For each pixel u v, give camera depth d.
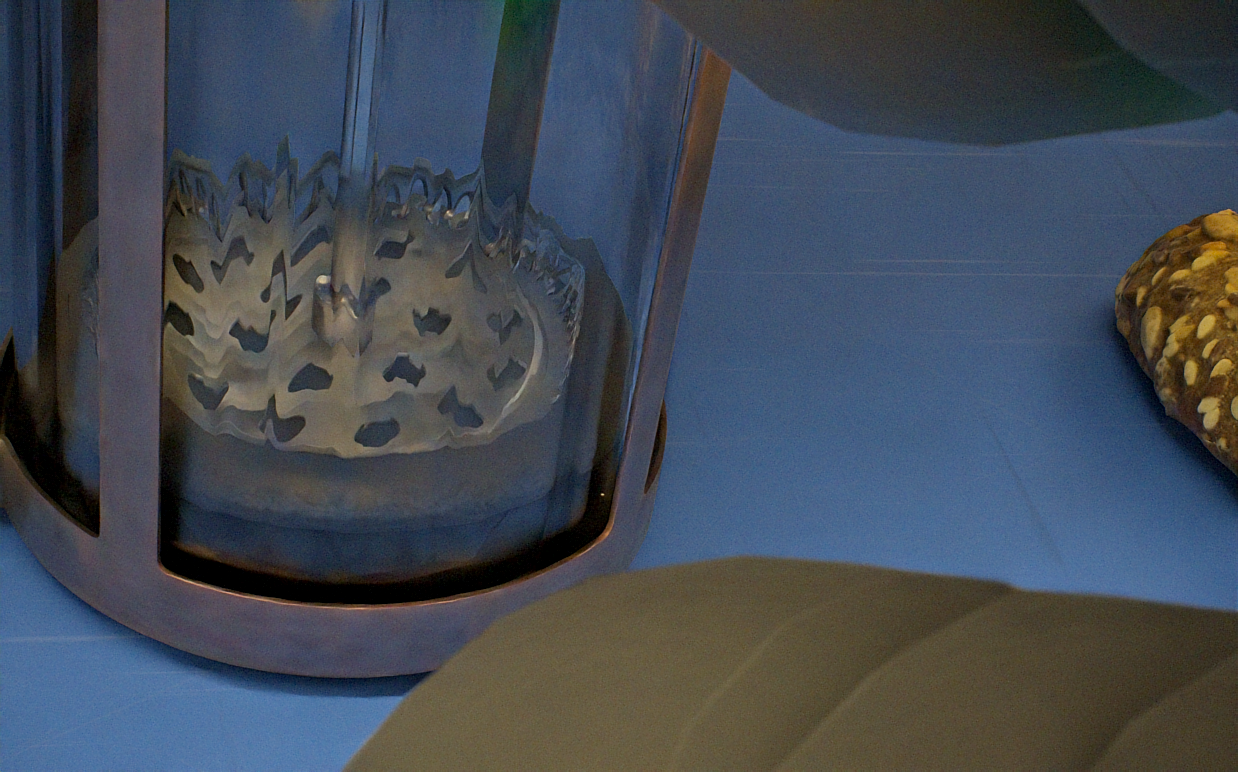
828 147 0.438
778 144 0.436
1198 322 0.367
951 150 0.443
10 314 0.359
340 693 0.301
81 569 0.299
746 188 0.421
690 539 0.337
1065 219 0.428
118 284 0.268
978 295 0.402
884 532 0.345
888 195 0.426
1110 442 0.372
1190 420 0.364
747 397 0.368
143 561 0.291
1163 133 0.461
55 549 0.302
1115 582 0.342
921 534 0.345
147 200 0.258
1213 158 0.456
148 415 0.277
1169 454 0.371
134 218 0.261
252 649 0.294
